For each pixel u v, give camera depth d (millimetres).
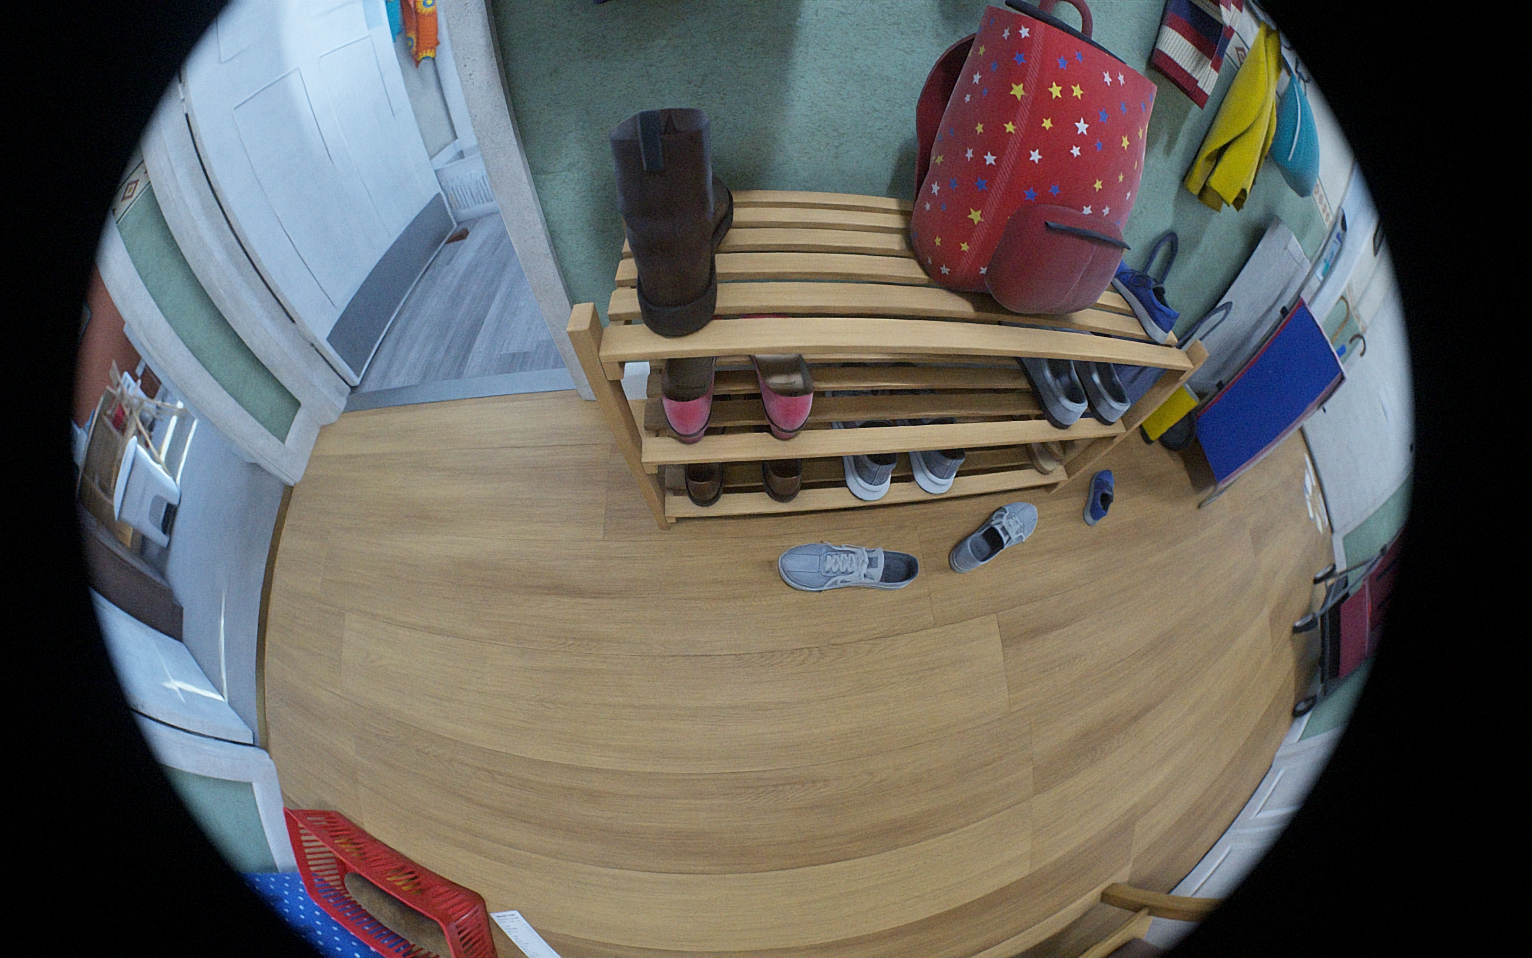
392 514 662
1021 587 619
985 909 278
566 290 574
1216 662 439
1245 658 405
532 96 322
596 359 311
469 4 190
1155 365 341
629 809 435
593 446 760
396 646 525
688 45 302
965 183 273
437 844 326
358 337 816
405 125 783
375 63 517
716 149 419
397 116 728
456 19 201
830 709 531
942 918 286
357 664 487
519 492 705
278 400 606
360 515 653
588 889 339
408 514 666
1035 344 330
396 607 565
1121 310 389
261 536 578
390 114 693
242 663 374
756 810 444
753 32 293
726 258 372
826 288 352
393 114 706
